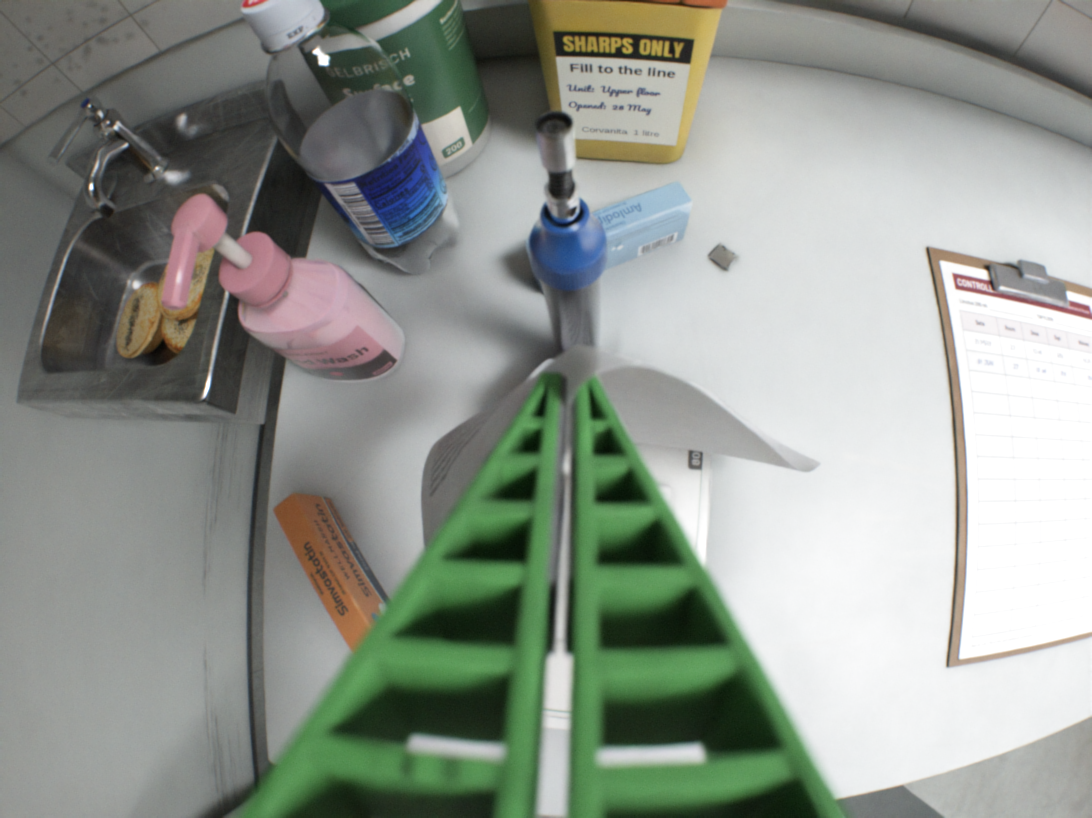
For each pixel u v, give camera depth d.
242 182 0.465
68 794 0.456
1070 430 0.272
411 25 0.235
